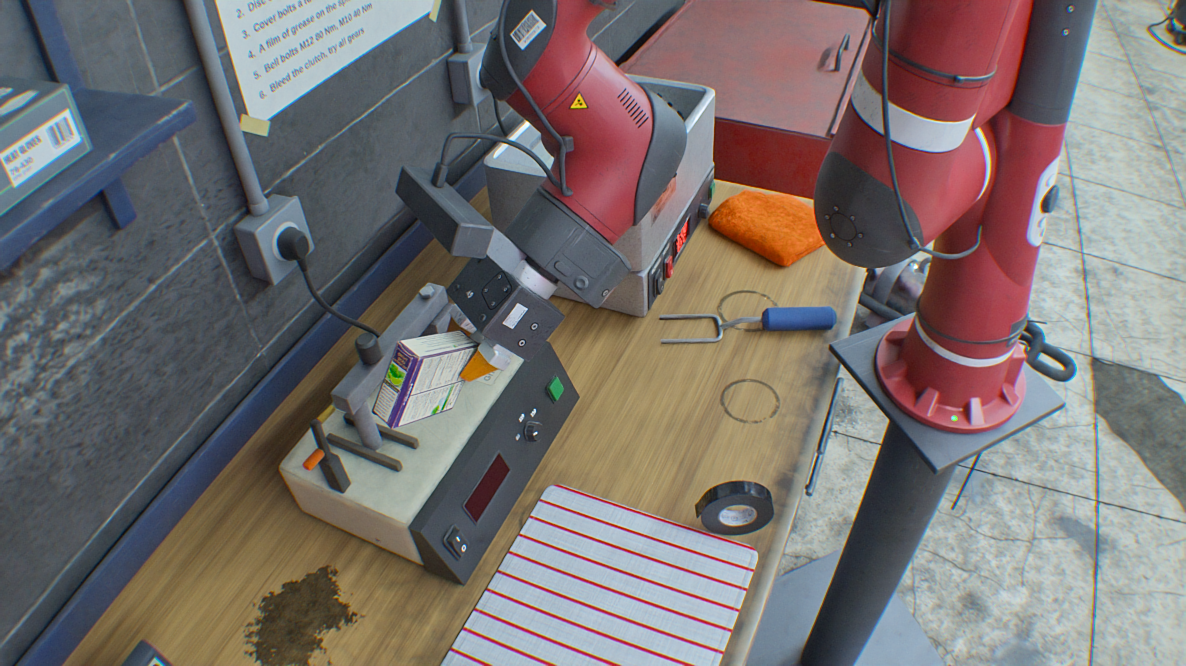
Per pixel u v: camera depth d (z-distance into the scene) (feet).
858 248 2.283
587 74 1.960
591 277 2.158
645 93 2.115
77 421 2.437
